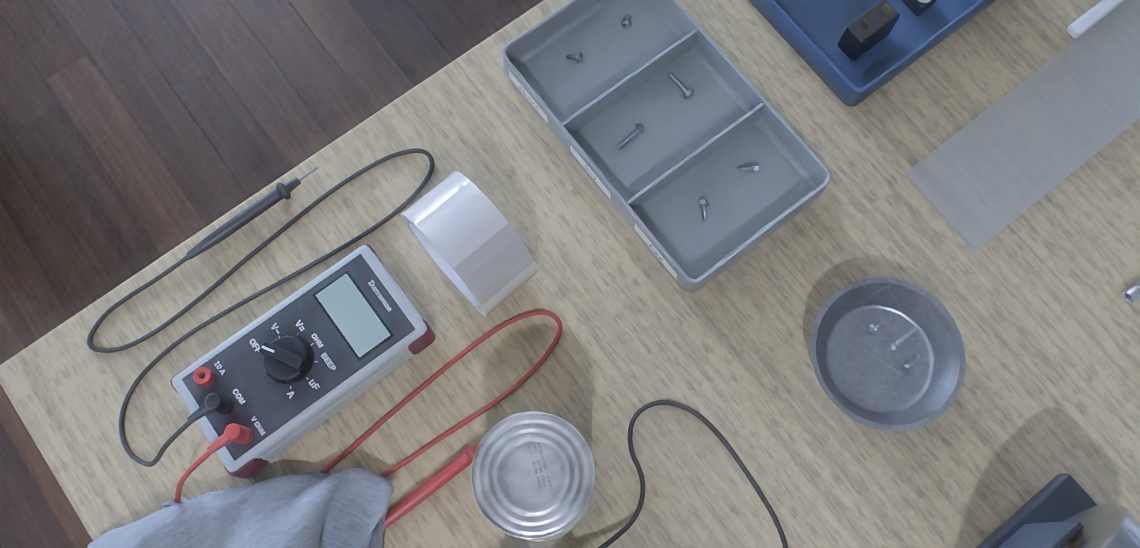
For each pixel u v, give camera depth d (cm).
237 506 66.2
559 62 78.2
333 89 166.1
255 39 168.9
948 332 69.4
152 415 70.1
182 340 71.5
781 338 72.0
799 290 73.1
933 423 70.2
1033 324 72.4
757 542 67.7
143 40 168.7
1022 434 70.0
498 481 59.1
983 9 79.7
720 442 69.7
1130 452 69.6
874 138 76.8
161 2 171.0
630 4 79.9
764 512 68.3
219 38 168.9
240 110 164.9
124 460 69.2
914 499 68.6
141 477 68.8
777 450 69.6
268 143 163.1
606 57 78.4
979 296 73.0
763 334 72.1
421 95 77.8
